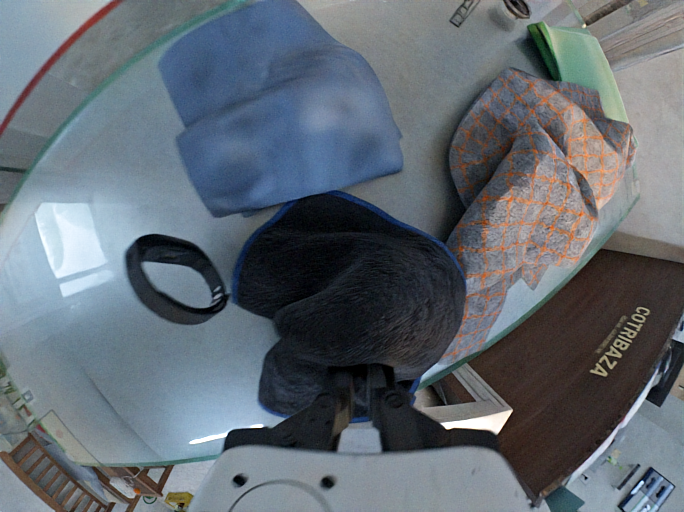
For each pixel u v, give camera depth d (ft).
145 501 3.794
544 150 0.377
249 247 0.431
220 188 0.343
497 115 0.493
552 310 3.899
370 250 0.387
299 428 0.249
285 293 0.454
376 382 0.303
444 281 0.396
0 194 0.333
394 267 0.357
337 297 0.333
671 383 1.206
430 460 0.165
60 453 2.443
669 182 1.932
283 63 0.393
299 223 0.478
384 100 0.410
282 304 0.465
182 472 4.460
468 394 3.395
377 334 0.310
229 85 0.389
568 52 0.467
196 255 0.437
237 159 0.314
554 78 0.501
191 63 0.349
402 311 0.326
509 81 0.456
